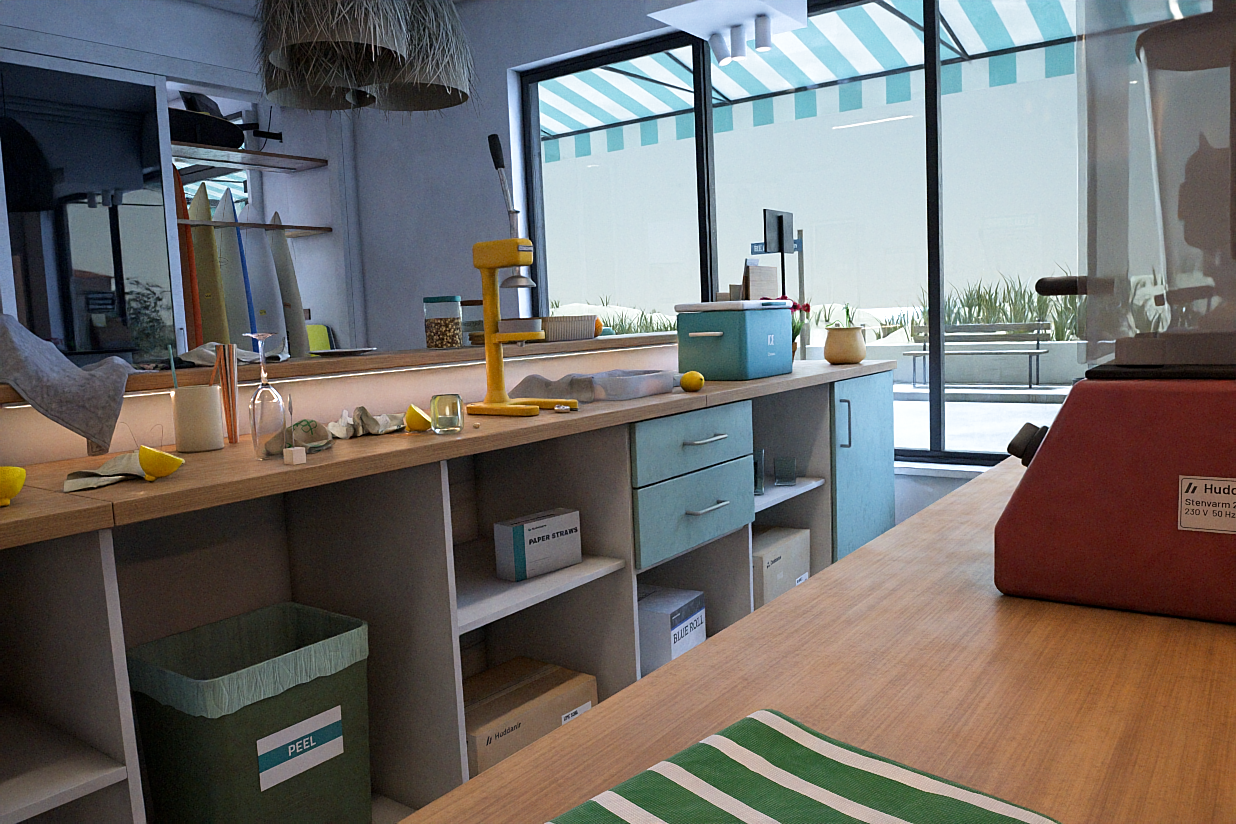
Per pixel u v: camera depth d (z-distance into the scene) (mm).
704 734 471
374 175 5531
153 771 1589
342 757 1665
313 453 1618
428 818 400
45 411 1578
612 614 2314
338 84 3290
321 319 5852
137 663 1552
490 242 2174
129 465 1406
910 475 3796
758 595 2909
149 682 1538
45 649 1395
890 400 3637
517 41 4765
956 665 545
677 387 2734
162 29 4622
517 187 4923
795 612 656
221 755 1471
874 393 3494
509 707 2098
